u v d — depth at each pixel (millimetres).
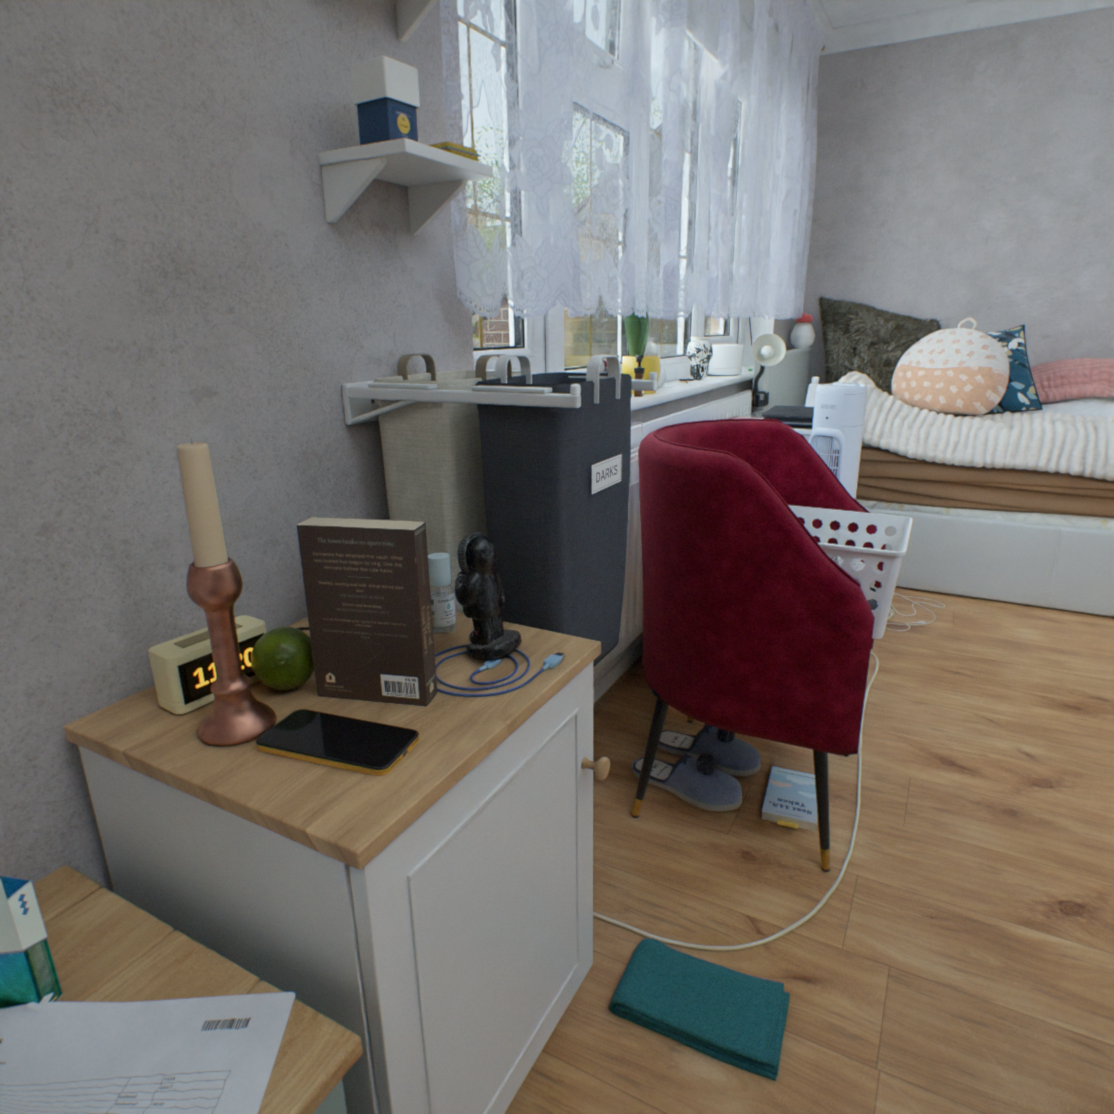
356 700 797
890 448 2759
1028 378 2905
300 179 943
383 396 1020
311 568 759
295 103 920
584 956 1053
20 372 690
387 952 626
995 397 2835
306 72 929
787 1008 1103
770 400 3017
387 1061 648
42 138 680
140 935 677
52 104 683
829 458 2000
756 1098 986
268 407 946
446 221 1210
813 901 1323
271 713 748
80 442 747
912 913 1292
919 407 2984
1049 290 3213
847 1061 1034
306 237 964
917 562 2808
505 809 781
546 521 964
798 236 3121
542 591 999
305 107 935
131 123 749
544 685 825
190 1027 586
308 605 773
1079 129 3019
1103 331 3161
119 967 643
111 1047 570
